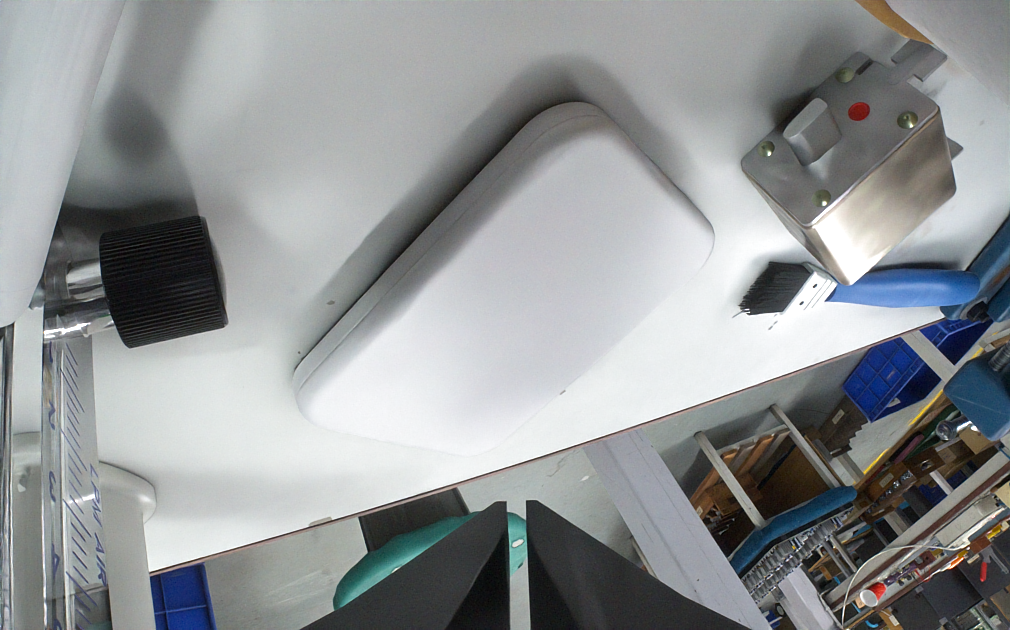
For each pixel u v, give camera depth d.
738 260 0.222
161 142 0.115
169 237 0.113
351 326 0.159
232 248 0.137
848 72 0.170
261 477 0.199
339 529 2.022
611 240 0.167
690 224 0.176
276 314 0.155
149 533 0.196
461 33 0.124
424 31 0.121
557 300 0.176
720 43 0.151
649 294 0.192
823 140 0.165
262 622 2.297
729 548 3.290
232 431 0.178
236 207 0.131
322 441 0.198
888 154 0.160
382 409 0.178
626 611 0.052
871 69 0.168
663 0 0.136
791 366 0.309
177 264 0.111
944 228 0.276
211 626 1.704
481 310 0.166
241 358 0.160
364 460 0.215
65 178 0.071
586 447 1.470
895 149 0.159
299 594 2.247
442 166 0.145
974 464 5.120
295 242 0.143
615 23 0.136
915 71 0.160
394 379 0.171
